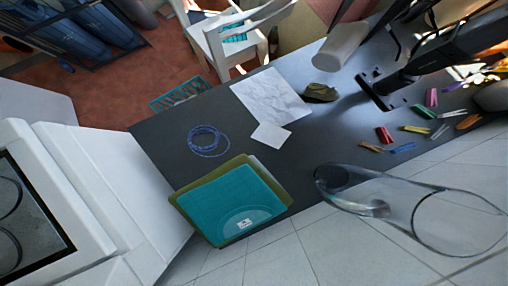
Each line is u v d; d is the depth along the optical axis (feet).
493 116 1.091
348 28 0.635
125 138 1.393
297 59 1.138
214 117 1.119
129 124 3.976
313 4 1.927
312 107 1.114
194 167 1.098
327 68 0.831
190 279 0.909
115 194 0.966
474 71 1.114
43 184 0.793
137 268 0.791
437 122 1.094
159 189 1.308
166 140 1.113
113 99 4.025
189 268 1.029
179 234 1.159
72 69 4.043
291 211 1.069
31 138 0.836
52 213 0.783
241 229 0.840
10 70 4.110
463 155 0.881
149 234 0.967
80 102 4.032
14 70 4.109
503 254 0.408
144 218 1.013
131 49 3.934
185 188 0.927
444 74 1.115
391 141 1.063
